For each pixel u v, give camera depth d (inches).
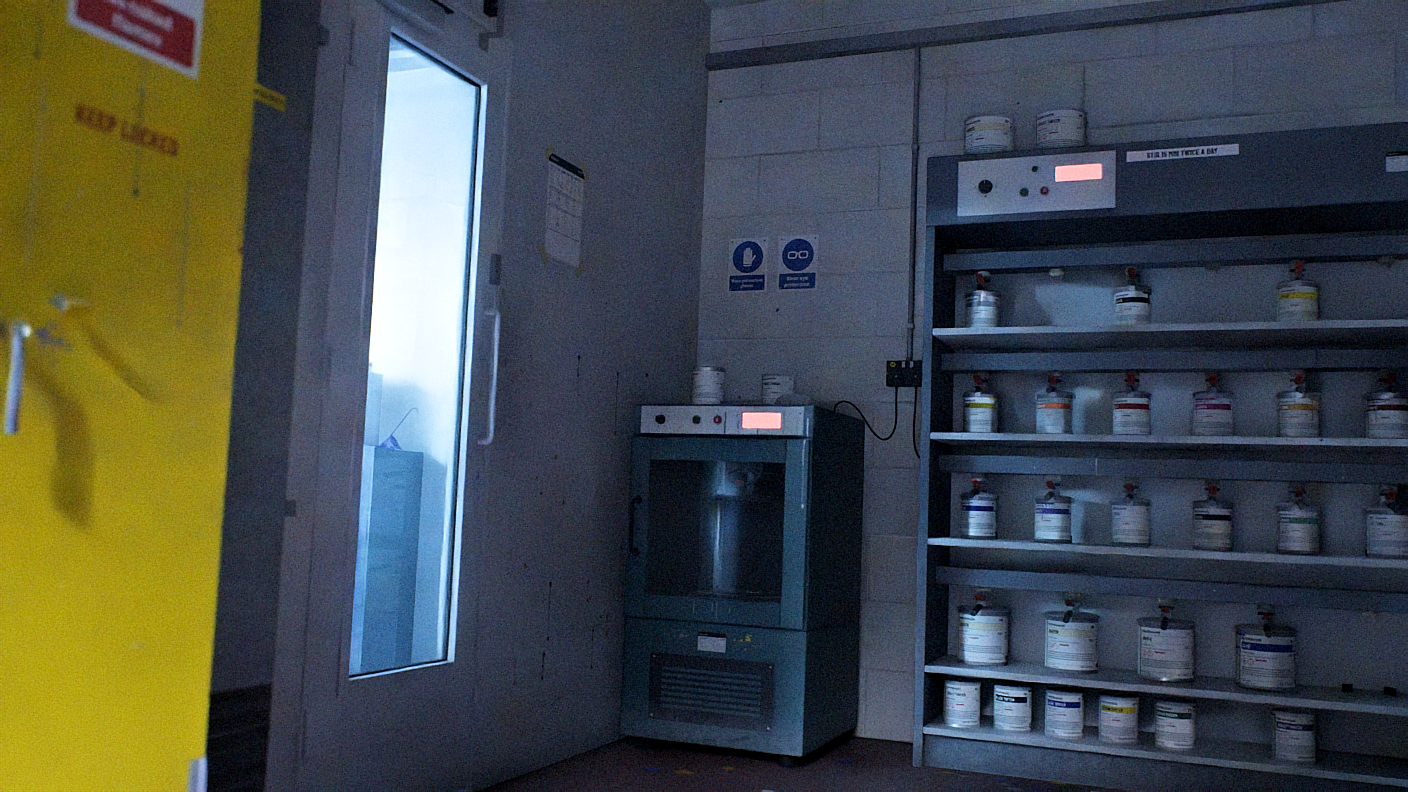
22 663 53.92
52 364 55.27
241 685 82.66
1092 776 134.39
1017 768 137.54
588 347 142.09
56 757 55.53
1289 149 131.59
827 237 166.37
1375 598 129.10
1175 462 138.09
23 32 53.86
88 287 57.03
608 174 146.68
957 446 155.99
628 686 144.69
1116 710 135.38
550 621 134.09
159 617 60.96
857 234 164.74
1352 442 126.66
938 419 148.38
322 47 99.33
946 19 162.85
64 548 55.88
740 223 171.62
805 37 170.55
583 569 141.13
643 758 139.28
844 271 164.95
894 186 163.38
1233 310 144.85
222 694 86.97
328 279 100.10
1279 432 135.11
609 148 146.90
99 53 57.55
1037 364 145.11
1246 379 143.56
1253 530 141.68
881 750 149.56
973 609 140.80
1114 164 138.26
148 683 60.34
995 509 146.83
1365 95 142.23
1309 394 133.41
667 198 162.67
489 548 122.66
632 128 152.74
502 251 124.73
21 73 53.78
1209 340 140.68
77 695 56.55
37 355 54.56
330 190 100.29
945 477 152.44
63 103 55.75
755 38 173.54
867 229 164.26
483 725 121.75
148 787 60.36
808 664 137.53
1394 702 126.25
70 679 56.20
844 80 167.65
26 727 54.11
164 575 61.24
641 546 144.87
